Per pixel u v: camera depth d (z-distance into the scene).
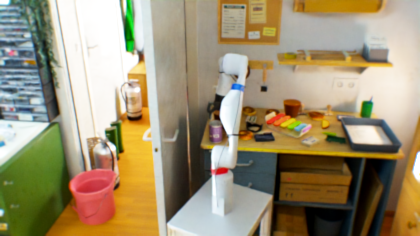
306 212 2.751
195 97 2.610
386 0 2.207
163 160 1.863
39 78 2.548
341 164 2.332
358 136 2.161
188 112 2.731
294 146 2.081
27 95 2.610
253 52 2.441
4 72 2.580
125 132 4.156
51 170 2.721
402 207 1.871
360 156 2.016
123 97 4.443
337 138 2.111
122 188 3.191
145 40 1.571
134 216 2.857
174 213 2.236
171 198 2.120
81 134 2.964
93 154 3.196
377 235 2.261
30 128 2.605
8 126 2.581
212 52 2.478
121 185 3.231
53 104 2.723
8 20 2.388
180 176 2.429
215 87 2.086
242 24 2.364
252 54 2.447
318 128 2.281
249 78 2.518
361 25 2.283
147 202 3.011
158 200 1.913
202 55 2.495
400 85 2.402
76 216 2.866
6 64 2.543
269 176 2.168
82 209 2.720
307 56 2.220
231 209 1.738
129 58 4.746
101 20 3.839
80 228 2.742
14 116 2.763
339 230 2.377
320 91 2.489
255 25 2.357
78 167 2.999
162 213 1.945
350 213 2.270
